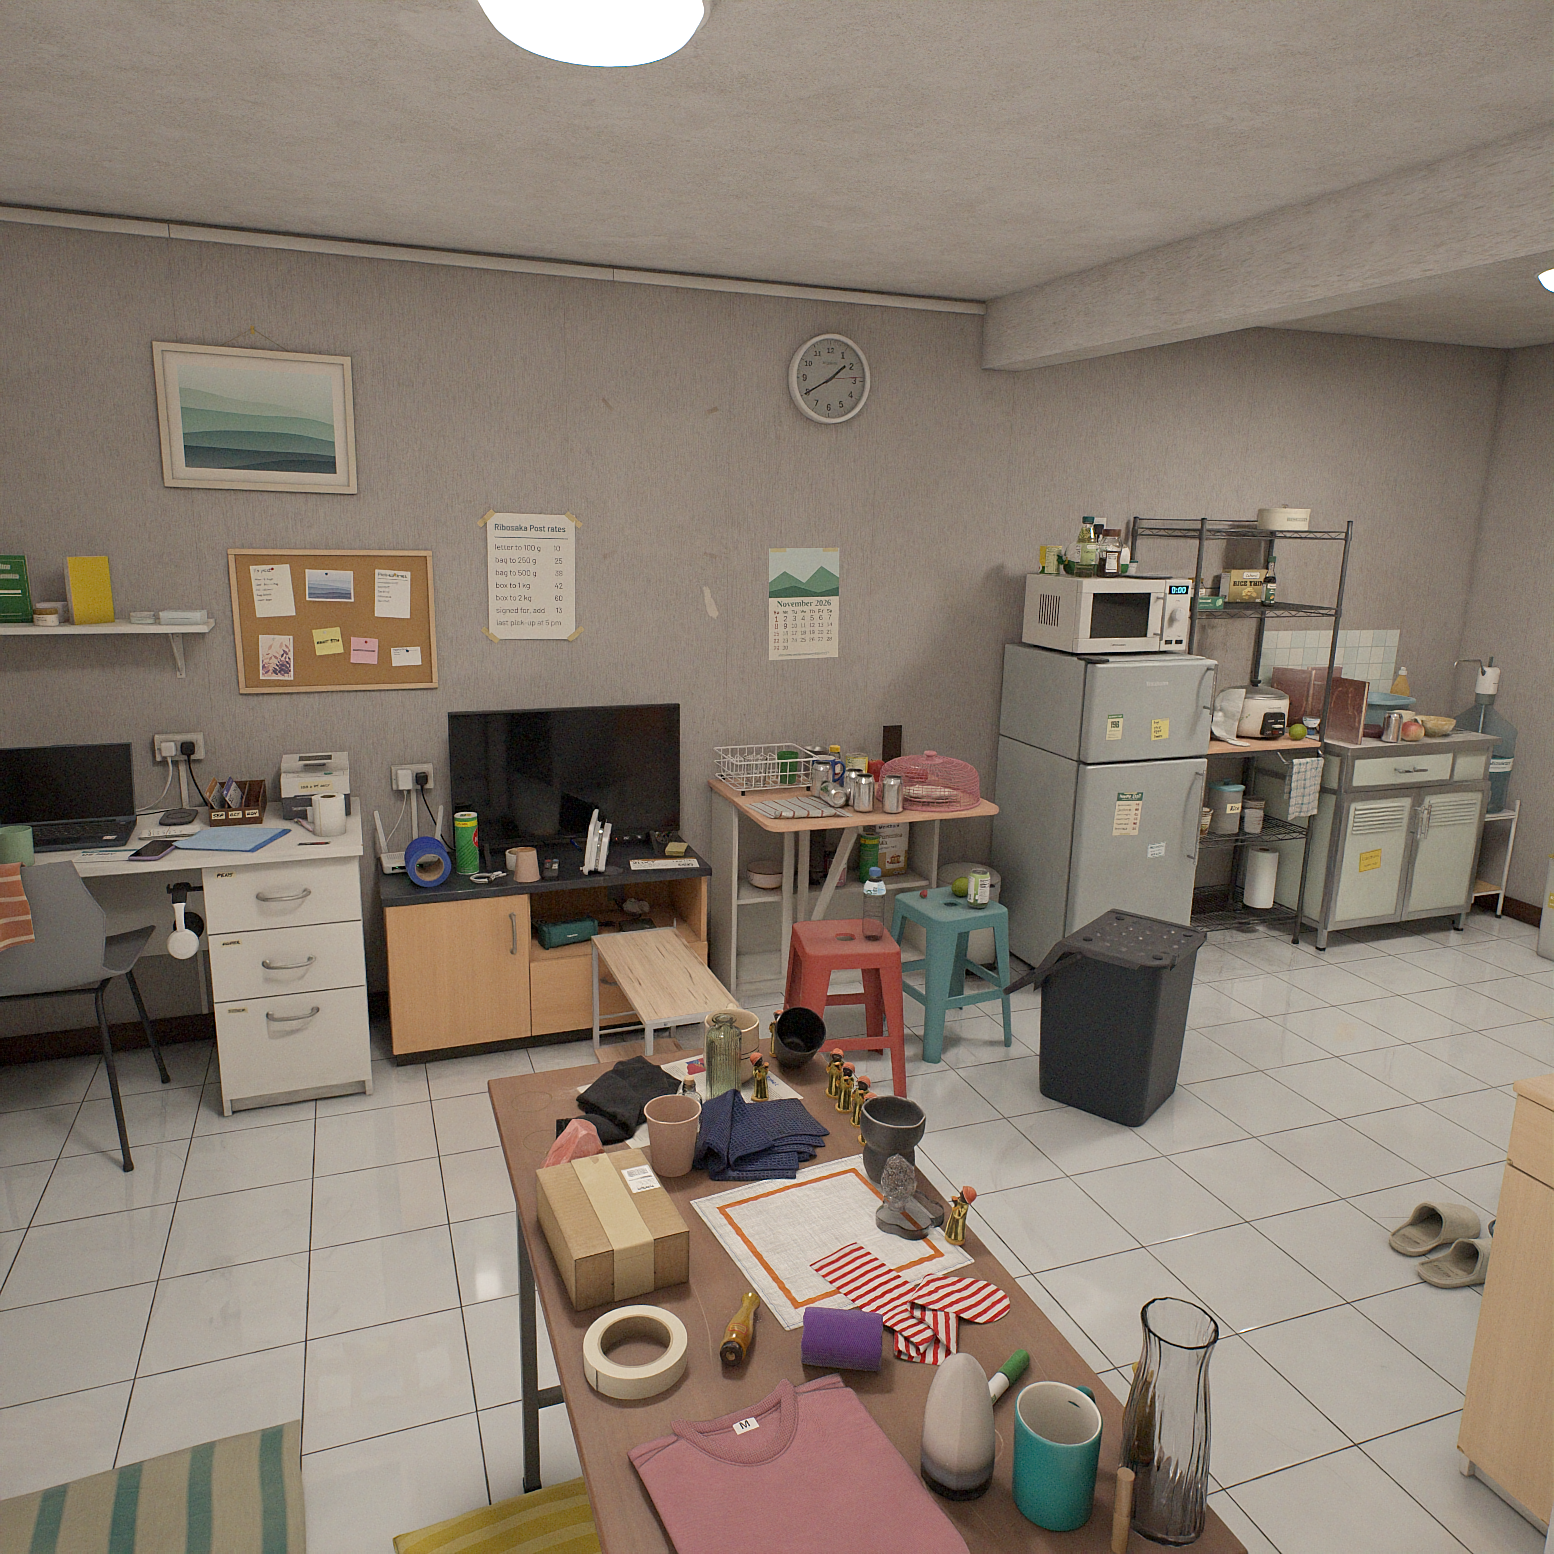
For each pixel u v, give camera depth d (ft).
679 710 12.111
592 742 11.851
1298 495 15.093
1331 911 14.585
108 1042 9.382
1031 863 13.605
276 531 10.926
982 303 12.949
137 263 10.091
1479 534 16.331
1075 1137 10.196
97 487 10.344
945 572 13.518
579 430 11.702
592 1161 4.927
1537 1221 6.112
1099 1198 9.297
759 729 13.115
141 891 10.862
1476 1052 12.040
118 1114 9.371
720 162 7.988
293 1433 6.775
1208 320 9.694
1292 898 15.171
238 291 10.399
